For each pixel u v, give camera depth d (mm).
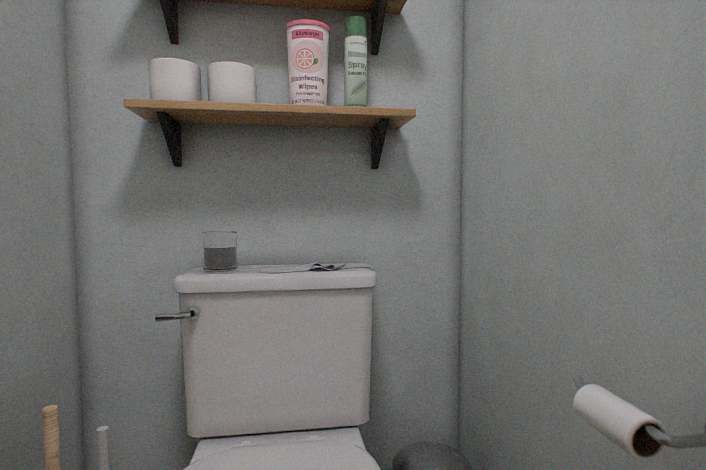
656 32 578
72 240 1084
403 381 1258
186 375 960
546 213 832
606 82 671
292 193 1174
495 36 1028
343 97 1179
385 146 1206
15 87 865
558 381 800
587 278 719
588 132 712
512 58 951
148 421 1154
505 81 983
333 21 1162
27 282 897
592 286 707
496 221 1034
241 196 1154
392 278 1233
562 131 780
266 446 860
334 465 792
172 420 1164
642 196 605
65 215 1052
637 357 617
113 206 1107
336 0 1103
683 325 544
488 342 1084
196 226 1141
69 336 1064
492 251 1057
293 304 974
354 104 1072
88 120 1085
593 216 703
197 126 1126
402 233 1229
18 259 869
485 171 1089
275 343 975
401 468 1063
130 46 1089
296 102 1043
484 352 1107
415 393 1266
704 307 516
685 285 540
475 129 1145
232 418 975
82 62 1075
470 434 1201
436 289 1255
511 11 953
